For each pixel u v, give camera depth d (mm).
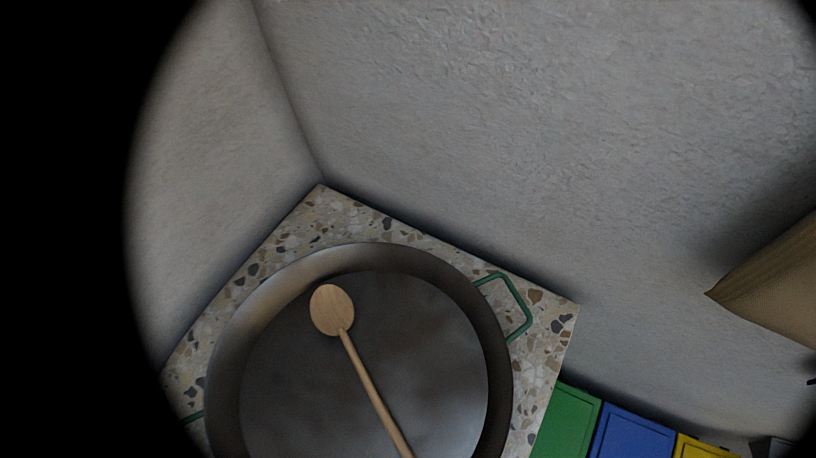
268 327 425
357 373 411
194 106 324
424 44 292
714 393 610
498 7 240
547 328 479
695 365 549
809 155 217
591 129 289
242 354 393
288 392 386
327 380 401
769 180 248
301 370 403
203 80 321
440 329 456
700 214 306
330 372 407
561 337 474
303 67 385
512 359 449
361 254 475
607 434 733
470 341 452
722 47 196
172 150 319
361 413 386
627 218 353
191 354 390
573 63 250
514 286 460
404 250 475
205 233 405
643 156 287
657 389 717
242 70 363
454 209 489
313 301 443
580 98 271
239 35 338
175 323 397
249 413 364
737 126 229
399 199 538
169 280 370
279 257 487
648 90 241
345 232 524
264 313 422
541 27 239
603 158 307
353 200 560
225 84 350
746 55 192
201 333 408
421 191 490
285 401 380
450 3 252
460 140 370
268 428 359
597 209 362
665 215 327
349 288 471
